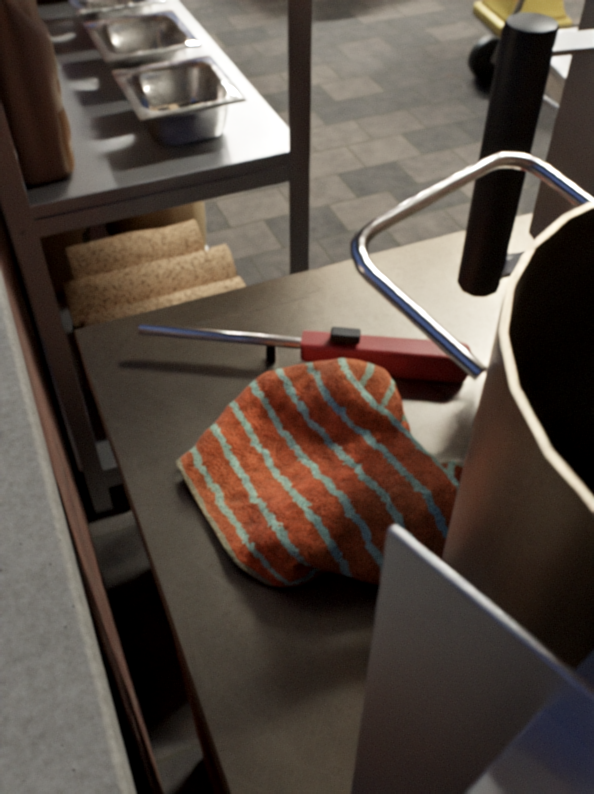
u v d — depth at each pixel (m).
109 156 1.192
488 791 0.167
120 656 1.074
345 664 0.461
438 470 0.495
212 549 0.517
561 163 0.543
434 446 0.577
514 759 0.172
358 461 0.522
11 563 0.361
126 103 1.313
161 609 1.438
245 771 0.420
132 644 1.391
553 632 0.203
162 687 1.336
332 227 2.281
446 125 2.699
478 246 0.516
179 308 0.690
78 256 1.598
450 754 0.230
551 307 0.279
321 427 0.554
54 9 1.608
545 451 0.183
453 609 0.187
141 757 0.764
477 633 0.185
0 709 0.314
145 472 0.563
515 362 0.282
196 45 1.315
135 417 0.600
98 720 0.311
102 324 0.676
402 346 0.611
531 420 0.190
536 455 0.188
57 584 0.353
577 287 0.282
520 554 0.207
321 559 0.472
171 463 0.568
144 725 1.266
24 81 1.048
